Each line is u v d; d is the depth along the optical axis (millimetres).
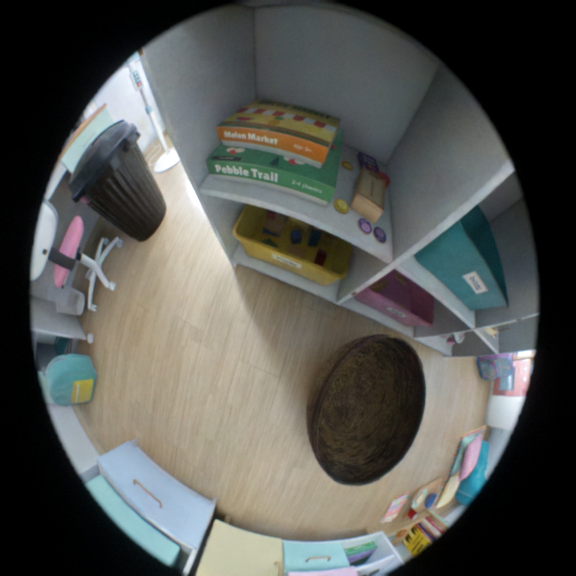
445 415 570
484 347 354
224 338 634
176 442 496
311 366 632
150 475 323
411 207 222
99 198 291
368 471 358
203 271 692
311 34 100
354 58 127
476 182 65
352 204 282
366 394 607
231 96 215
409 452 524
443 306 447
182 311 644
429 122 129
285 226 672
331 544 281
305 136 204
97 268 535
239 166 249
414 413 409
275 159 246
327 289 625
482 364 580
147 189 527
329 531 393
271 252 521
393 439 429
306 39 115
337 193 302
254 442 541
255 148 249
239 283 689
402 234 250
